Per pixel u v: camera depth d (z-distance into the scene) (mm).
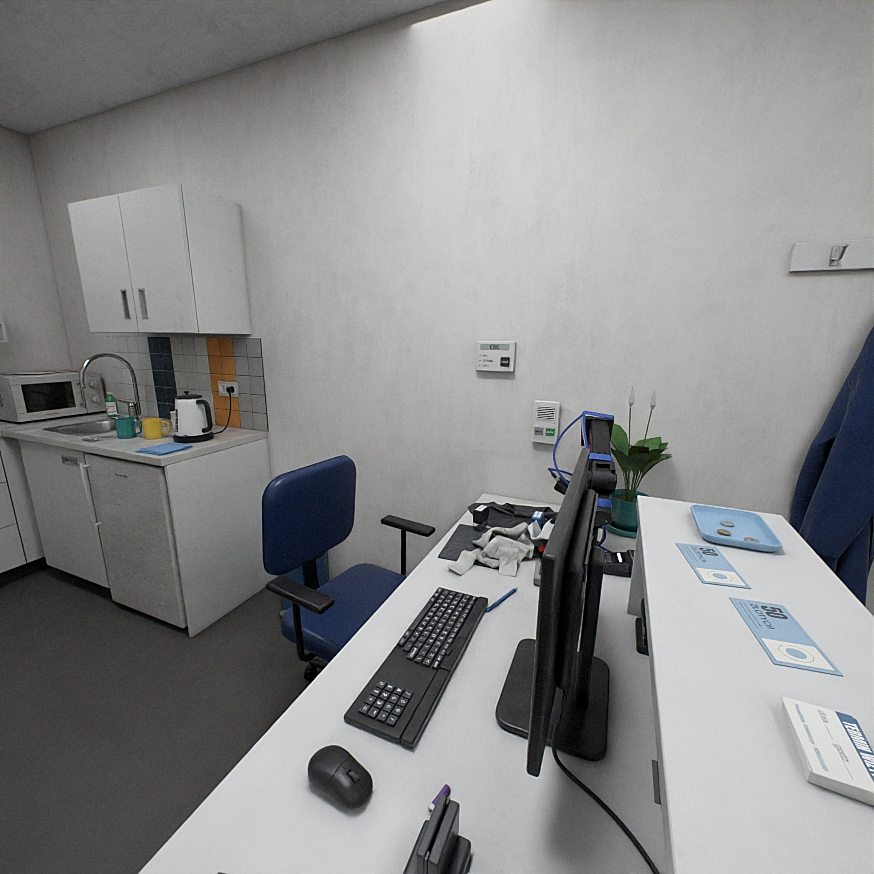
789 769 363
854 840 312
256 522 2315
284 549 1456
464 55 1538
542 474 1755
